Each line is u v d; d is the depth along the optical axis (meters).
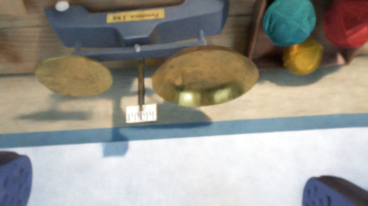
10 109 0.800
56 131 0.774
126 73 0.840
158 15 0.614
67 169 0.734
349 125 0.773
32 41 0.721
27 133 0.772
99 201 0.703
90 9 0.651
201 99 0.658
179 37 0.653
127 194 0.709
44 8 0.640
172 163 0.737
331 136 0.761
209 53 0.571
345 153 0.743
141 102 0.592
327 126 0.772
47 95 0.815
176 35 0.646
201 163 0.736
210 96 0.657
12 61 0.777
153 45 0.610
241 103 0.800
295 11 0.595
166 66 0.580
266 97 0.806
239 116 0.785
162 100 0.806
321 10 0.678
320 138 0.759
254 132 0.767
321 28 0.726
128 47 0.612
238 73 0.613
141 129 0.774
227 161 0.738
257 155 0.743
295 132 0.766
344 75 0.831
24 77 0.839
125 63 0.810
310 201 0.099
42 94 0.817
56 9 0.636
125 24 0.610
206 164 0.735
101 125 0.779
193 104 0.658
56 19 0.625
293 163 0.734
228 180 0.719
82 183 0.720
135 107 0.594
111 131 0.772
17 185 0.091
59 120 0.786
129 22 0.611
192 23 0.625
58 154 0.749
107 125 0.779
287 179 0.719
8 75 0.842
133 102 0.805
